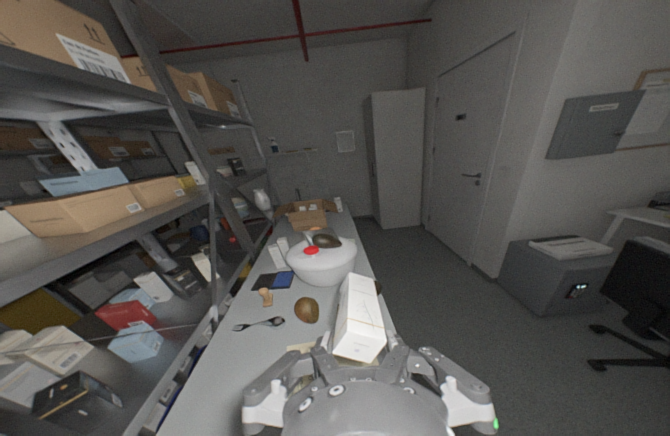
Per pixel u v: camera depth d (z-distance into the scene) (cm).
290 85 253.0
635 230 156.1
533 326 135.6
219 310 107.9
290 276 84.0
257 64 240.8
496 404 99.9
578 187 134.2
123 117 87.2
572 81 102.8
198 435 39.9
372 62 245.4
